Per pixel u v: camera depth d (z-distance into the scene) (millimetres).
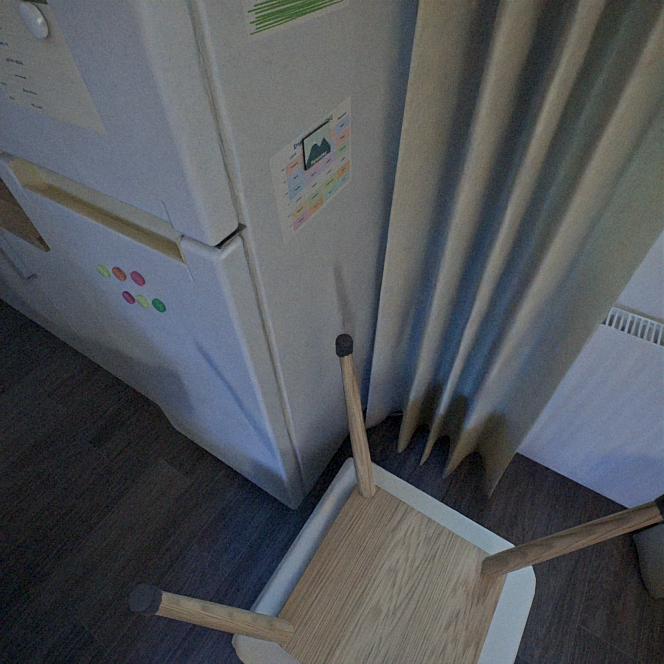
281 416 908
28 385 1739
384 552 797
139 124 423
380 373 1256
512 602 765
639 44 456
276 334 735
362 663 694
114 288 820
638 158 645
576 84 597
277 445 960
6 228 960
